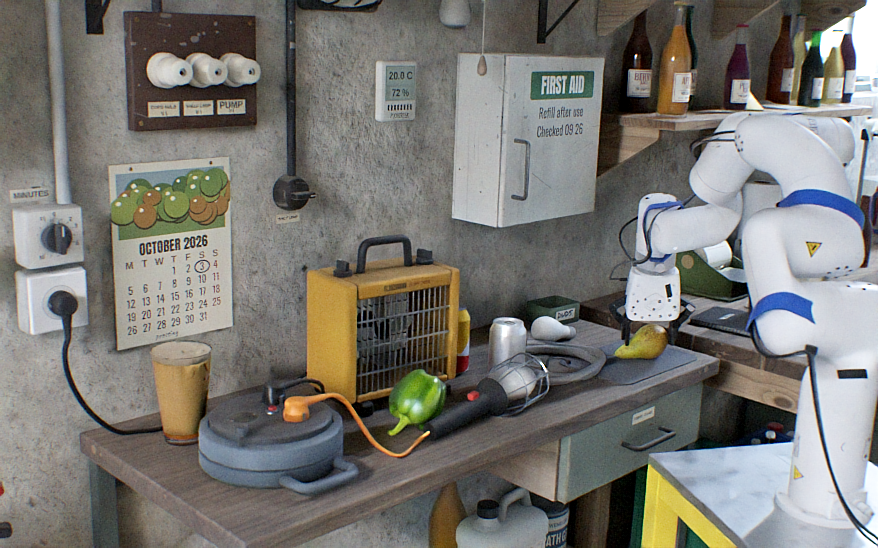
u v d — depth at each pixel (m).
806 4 2.883
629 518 2.785
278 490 1.379
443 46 1.935
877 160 3.507
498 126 1.916
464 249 2.090
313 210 1.789
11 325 1.443
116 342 1.564
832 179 1.331
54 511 1.548
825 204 1.314
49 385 1.501
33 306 1.413
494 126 1.923
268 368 1.788
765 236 1.286
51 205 1.426
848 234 1.297
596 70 2.063
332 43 1.747
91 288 1.518
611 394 1.788
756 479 1.438
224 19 1.564
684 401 1.956
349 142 1.817
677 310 1.908
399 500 1.418
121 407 1.594
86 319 1.473
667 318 1.915
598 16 2.244
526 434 1.602
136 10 1.482
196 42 1.538
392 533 2.105
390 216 1.924
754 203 2.781
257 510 1.320
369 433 1.518
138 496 1.649
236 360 1.735
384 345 1.655
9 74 1.372
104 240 1.518
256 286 1.734
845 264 1.305
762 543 1.256
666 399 1.906
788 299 1.240
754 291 1.302
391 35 1.837
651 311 1.908
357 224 1.869
